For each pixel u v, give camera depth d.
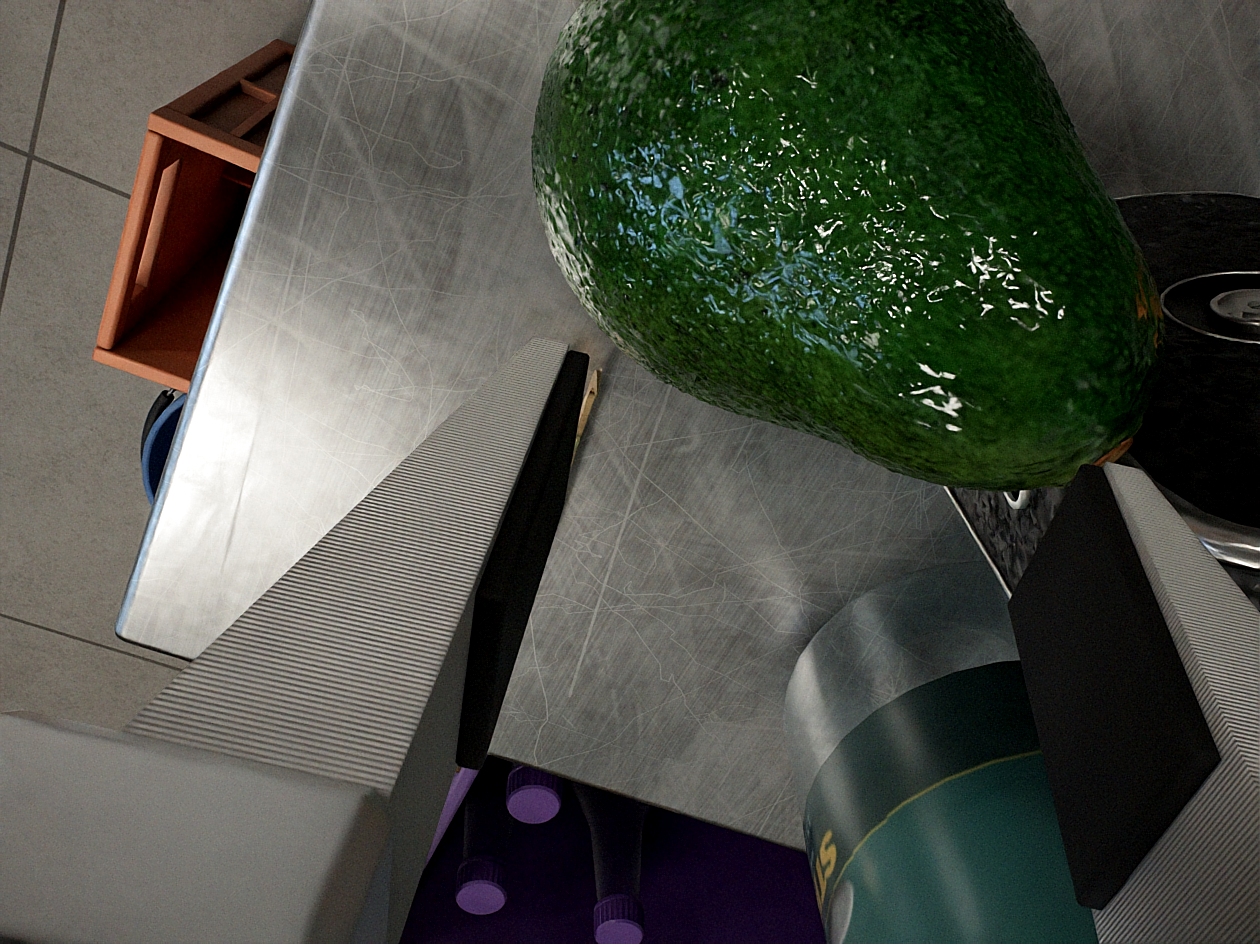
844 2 0.127
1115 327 0.114
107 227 1.076
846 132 0.122
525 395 0.083
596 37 0.144
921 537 0.253
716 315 0.135
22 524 1.251
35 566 1.282
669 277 0.137
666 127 0.132
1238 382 0.142
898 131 0.120
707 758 0.287
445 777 0.072
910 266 0.117
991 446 0.119
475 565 0.065
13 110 1.016
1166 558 0.080
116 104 1.016
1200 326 0.158
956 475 0.126
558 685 0.272
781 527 0.250
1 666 1.357
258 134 0.777
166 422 0.963
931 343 0.116
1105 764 0.076
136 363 0.791
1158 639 0.073
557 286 0.218
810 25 0.126
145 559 0.249
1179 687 0.070
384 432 0.233
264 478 0.238
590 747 0.284
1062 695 0.085
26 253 1.087
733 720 0.281
